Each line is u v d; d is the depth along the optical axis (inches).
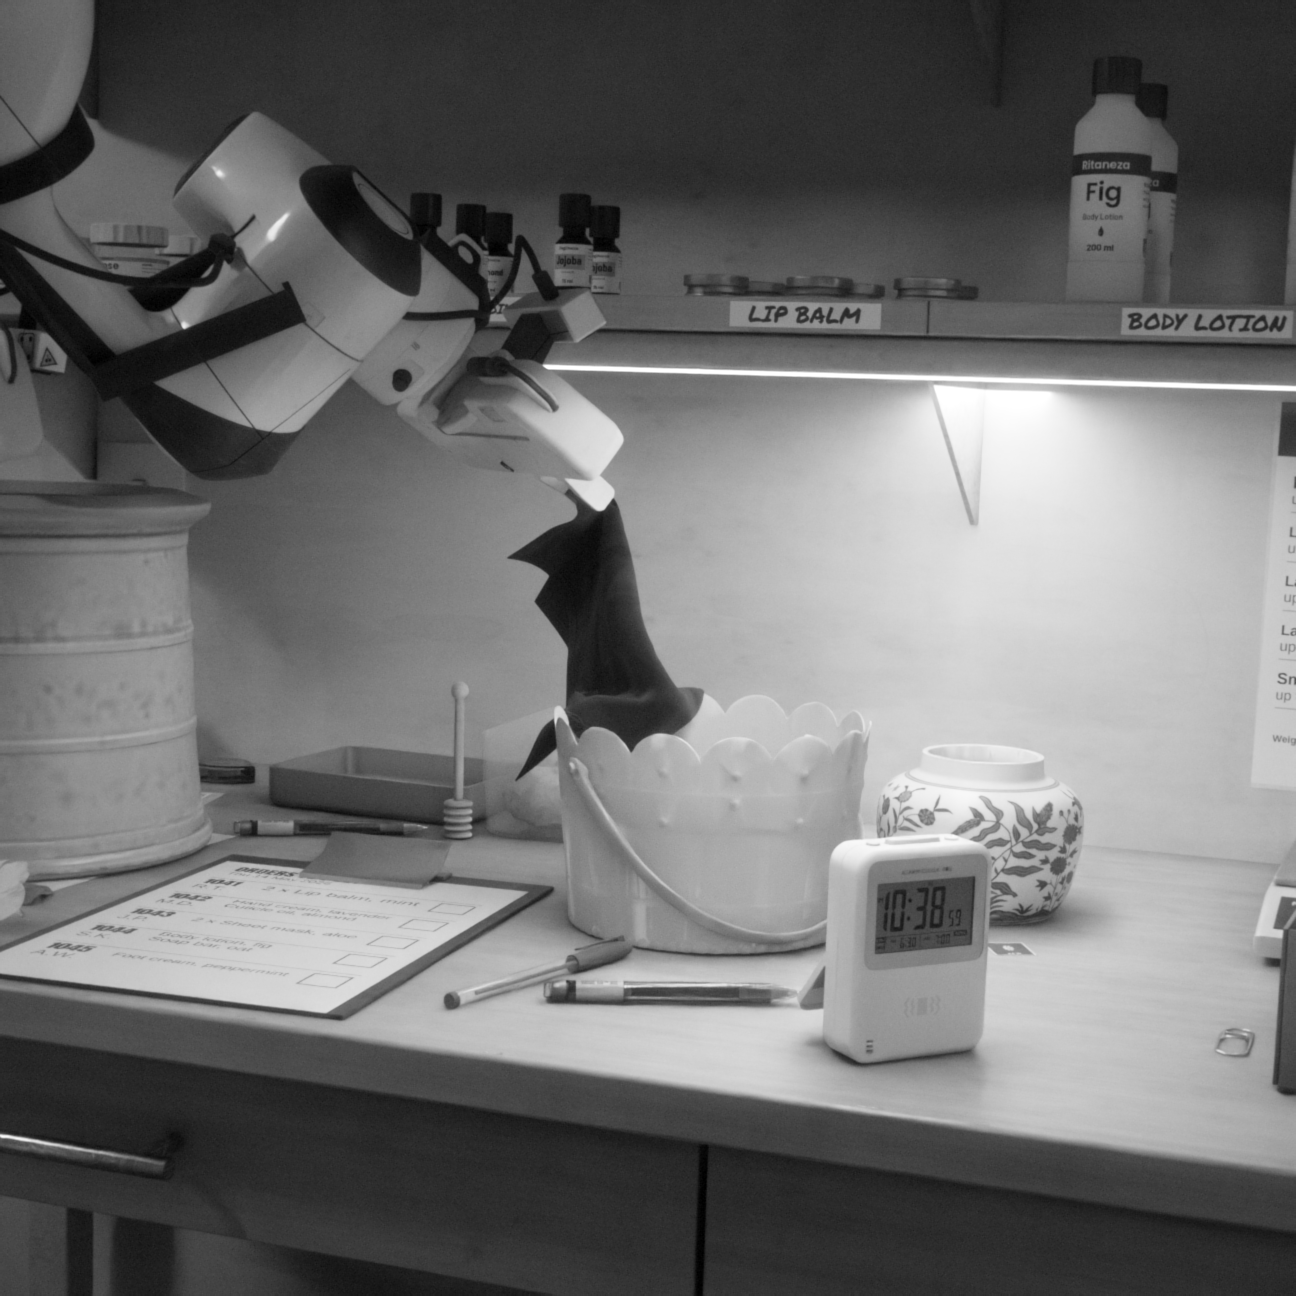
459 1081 40.85
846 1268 39.86
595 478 50.32
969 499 61.57
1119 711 62.24
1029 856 51.75
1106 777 62.54
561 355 57.69
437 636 69.28
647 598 66.76
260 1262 73.79
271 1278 73.70
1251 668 60.88
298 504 70.51
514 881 55.42
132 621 54.91
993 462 62.77
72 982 44.22
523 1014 43.42
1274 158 59.37
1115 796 62.51
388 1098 42.75
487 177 67.20
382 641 69.96
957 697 63.79
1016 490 62.62
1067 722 62.77
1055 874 52.33
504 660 68.58
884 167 63.01
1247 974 48.57
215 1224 44.39
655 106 65.16
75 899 51.83
